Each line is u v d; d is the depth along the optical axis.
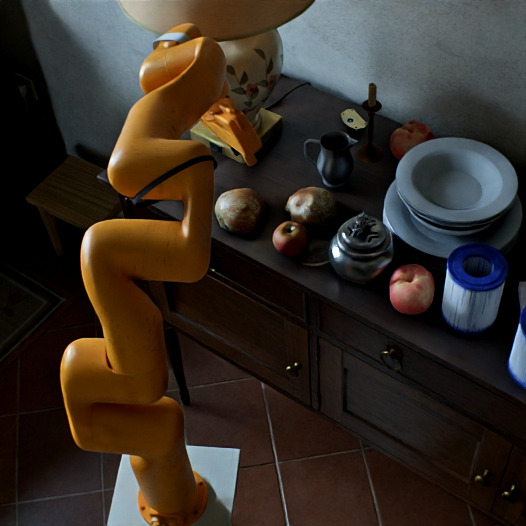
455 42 1.761
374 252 1.628
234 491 1.591
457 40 1.754
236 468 1.619
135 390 1.279
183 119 1.328
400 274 1.620
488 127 1.859
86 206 2.821
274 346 2.037
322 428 2.611
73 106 2.890
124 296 1.211
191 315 2.202
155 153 1.214
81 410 1.327
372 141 1.952
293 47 2.062
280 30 2.050
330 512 2.445
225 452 1.641
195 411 2.675
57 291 2.993
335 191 1.864
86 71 2.694
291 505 2.466
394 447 1.994
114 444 1.347
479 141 1.902
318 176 1.895
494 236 1.690
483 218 1.605
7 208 2.964
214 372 2.758
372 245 1.621
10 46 2.878
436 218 1.612
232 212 1.775
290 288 1.801
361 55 1.946
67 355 1.293
